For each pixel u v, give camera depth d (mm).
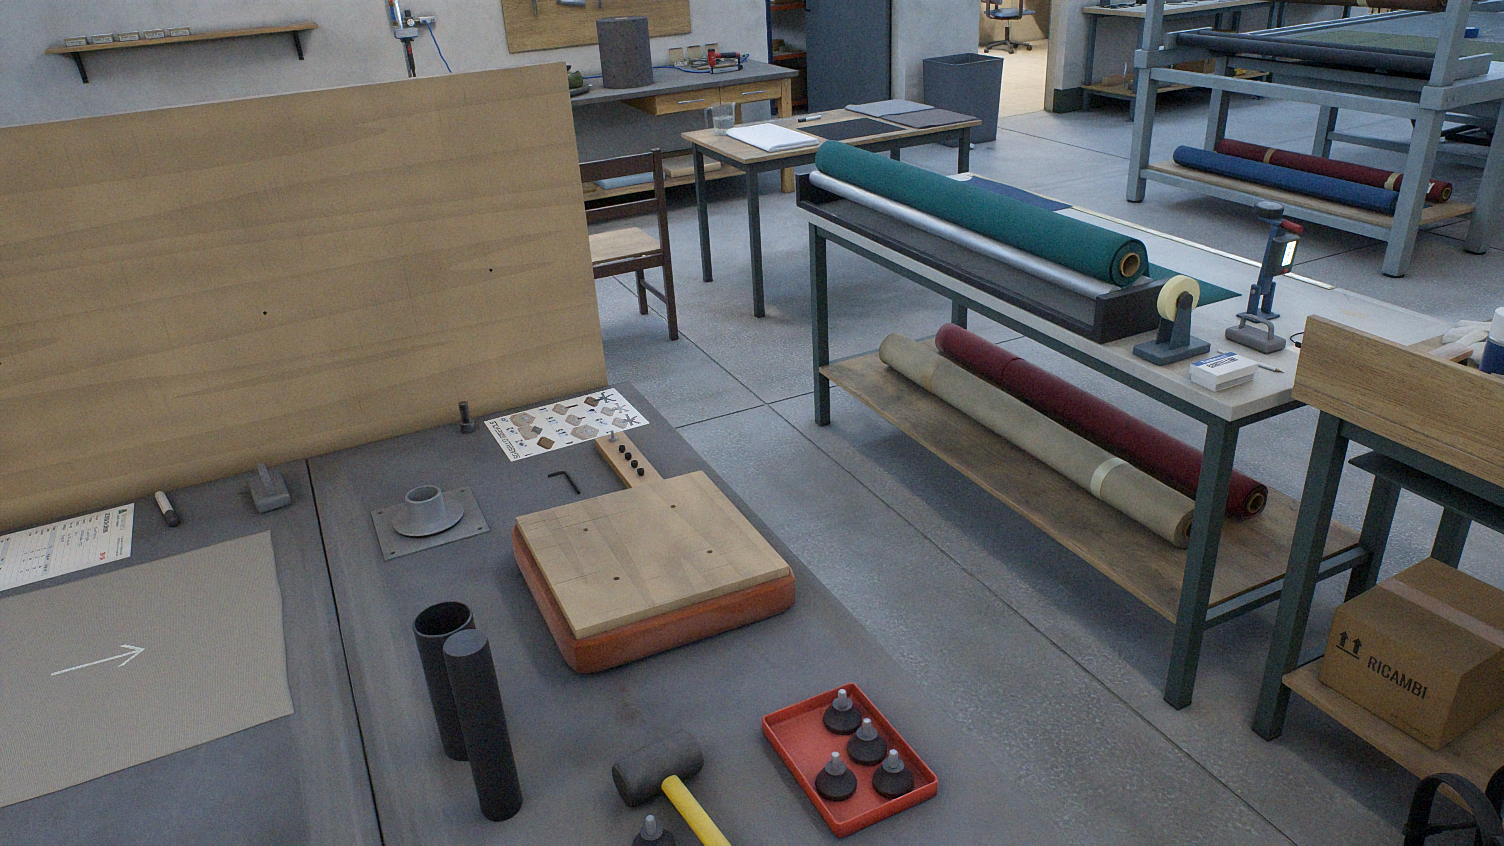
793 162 4772
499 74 1989
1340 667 2230
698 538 1612
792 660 1463
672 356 4646
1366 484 3369
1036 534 3218
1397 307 2489
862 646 1482
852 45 8620
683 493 1736
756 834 1195
